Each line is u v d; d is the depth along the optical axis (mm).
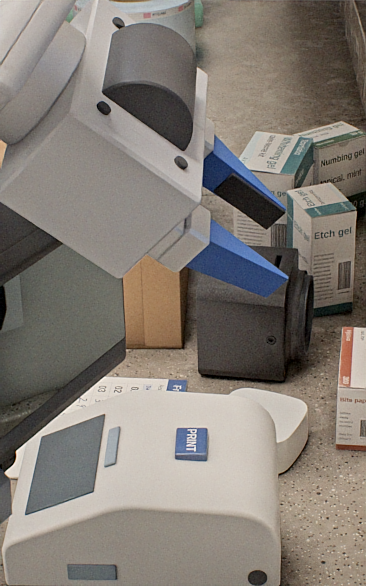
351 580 909
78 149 499
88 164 503
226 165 588
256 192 594
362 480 1009
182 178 514
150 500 784
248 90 1761
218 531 785
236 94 1749
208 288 1101
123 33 540
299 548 941
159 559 797
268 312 1095
